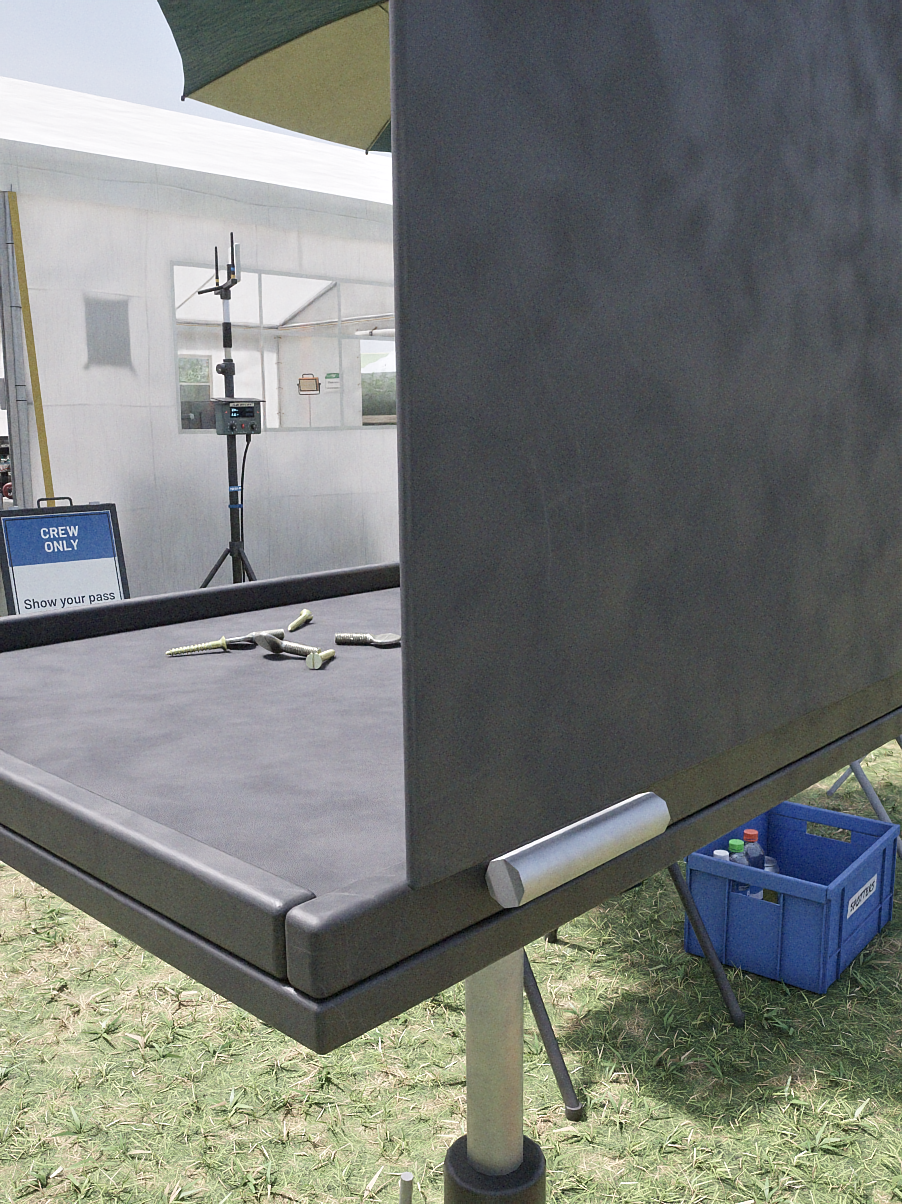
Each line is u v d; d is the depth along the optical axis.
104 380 4.699
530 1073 1.786
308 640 0.576
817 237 0.321
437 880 0.227
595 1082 1.758
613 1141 1.609
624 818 0.274
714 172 0.276
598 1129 1.638
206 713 0.433
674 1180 1.520
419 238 0.204
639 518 0.267
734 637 0.308
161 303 4.856
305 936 0.217
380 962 0.229
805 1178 1.516
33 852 0.302
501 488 0.229
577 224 0.238
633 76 0.247
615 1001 2.007
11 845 0.312
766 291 0.302
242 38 2.353
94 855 0.276
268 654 0.542
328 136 2.969
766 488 0.313
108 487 4.769
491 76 0.213
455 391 0.215
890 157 0.354
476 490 0.223
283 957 0.225
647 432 0.266
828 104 0.318
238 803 0.330
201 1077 1.783
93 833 0.275
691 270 0.273
